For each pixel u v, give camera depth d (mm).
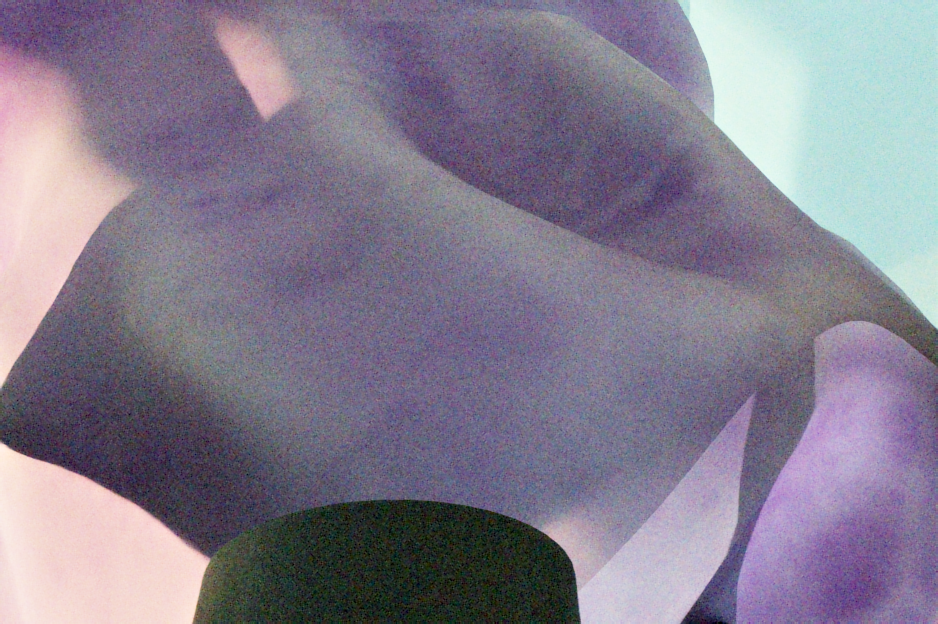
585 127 158
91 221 159
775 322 135
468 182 157
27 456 154
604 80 159
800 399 135
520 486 128
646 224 148
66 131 173
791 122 259
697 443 130
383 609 54
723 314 133
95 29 190
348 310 138
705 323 132
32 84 186
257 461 134
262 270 144
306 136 154
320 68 162
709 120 153
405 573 55
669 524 129
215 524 136
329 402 133
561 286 133
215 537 136
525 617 56
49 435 153
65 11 192
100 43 188
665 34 216
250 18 178
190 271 147
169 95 173
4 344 159
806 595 149
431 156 156
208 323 142
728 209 147
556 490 128
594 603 128
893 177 266
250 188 154
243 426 135
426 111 165
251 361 138
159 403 145
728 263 142
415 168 145
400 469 129
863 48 258
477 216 138
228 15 182
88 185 162
